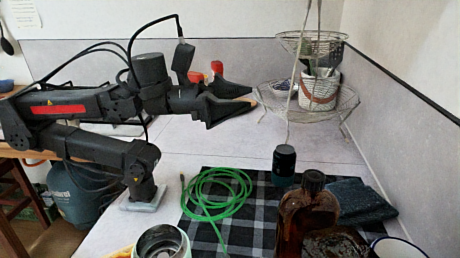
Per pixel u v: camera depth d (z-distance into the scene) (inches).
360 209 20.86
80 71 55.89
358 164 29.00
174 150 32.74
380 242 16.11
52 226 65.24
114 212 23.69
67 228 64.53
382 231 20.91
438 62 18.61
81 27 51.63
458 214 15.46
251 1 44.78
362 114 31.34
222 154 31.60
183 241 13.13
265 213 22.98
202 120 16.88
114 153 21.71
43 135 21.73
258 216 22.70
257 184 26.45
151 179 23.73
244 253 19.54
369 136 28.96
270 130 36.63
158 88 18.21
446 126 16.82
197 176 27.77
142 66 17.42
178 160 30.75
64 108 20.19
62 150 22.11
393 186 23.20
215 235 21.04
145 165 21.80
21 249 54.29
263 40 47.12
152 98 18.52
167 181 27.37
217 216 22.59
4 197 70.05
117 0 48.09
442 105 17.98
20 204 57.99
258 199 24.55
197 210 23.55
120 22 49.97
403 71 23.30
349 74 36.93
